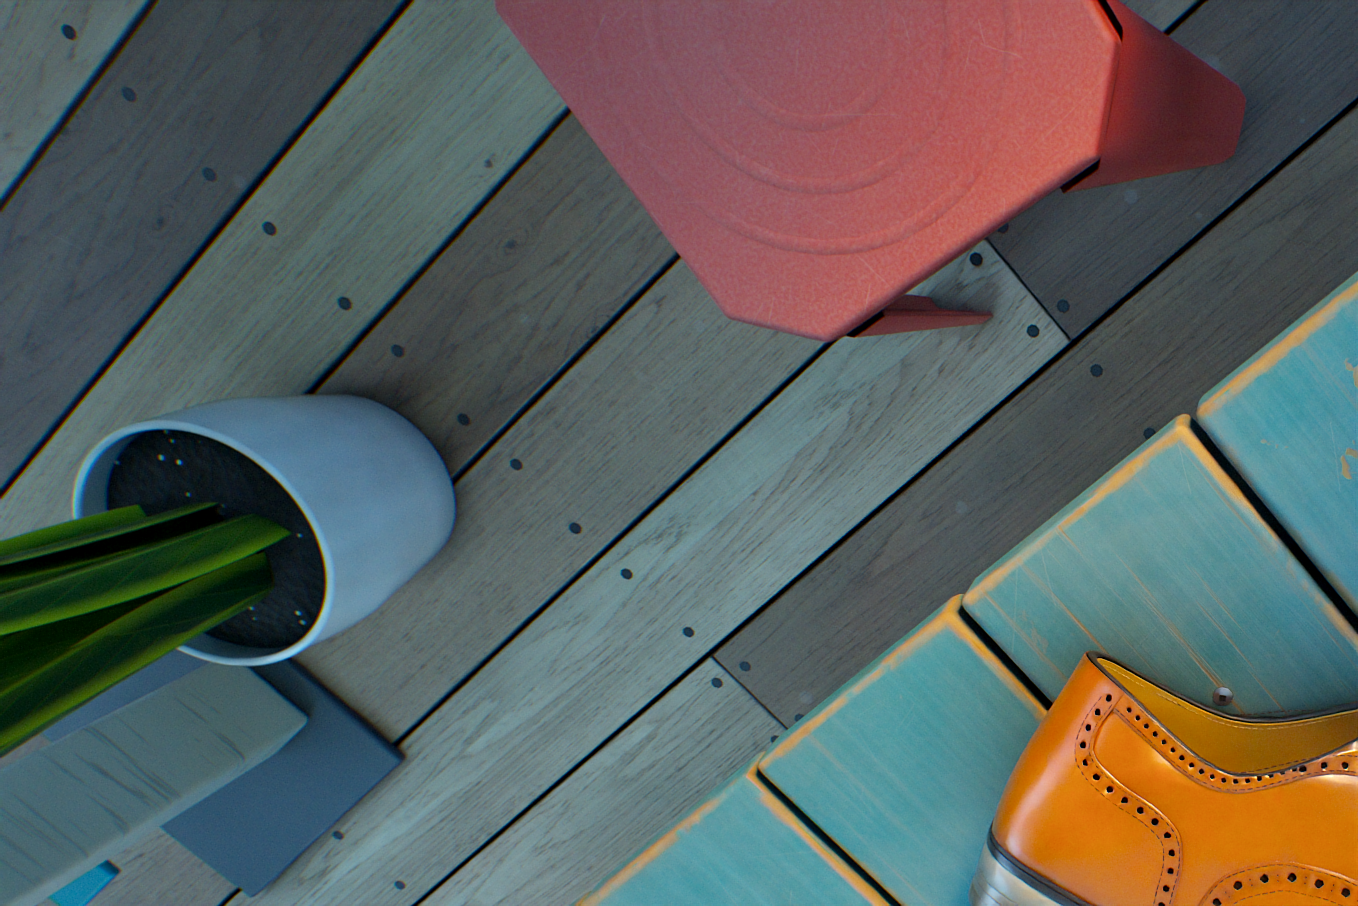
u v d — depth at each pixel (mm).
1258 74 1000
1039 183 616
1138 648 399
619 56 601
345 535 1008
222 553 938
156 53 1029
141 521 940
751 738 1268
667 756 1281
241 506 996
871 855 435
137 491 998
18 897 969
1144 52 661
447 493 1155
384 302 1105
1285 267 1060
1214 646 397
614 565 1198
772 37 595
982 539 1171
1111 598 392
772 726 1261
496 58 1019
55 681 821
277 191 1070
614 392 1129
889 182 619
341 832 1337
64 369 1142
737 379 1119
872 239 630
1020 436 1129
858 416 1128
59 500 1195
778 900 445
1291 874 355
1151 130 722
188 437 980
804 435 1137
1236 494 378
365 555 1032
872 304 645
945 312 863
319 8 1010
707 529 1178
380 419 1107
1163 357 1095
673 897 446
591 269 1085
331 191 1068
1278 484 375
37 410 1159
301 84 1034
